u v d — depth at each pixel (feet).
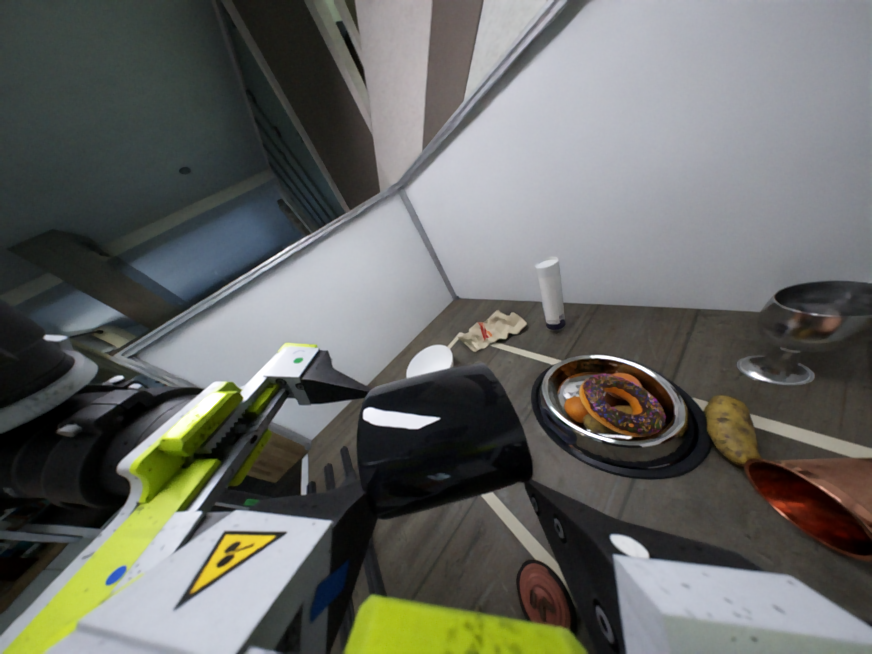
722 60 0.749
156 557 0.223
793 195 0.837
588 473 1.019
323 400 0.531
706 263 1.149
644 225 1.217
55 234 4.363
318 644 0.164
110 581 0.225
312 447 2.434
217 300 1.718
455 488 0.263
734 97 0.781
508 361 1.826
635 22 0.810
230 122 4.730
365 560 1.201
